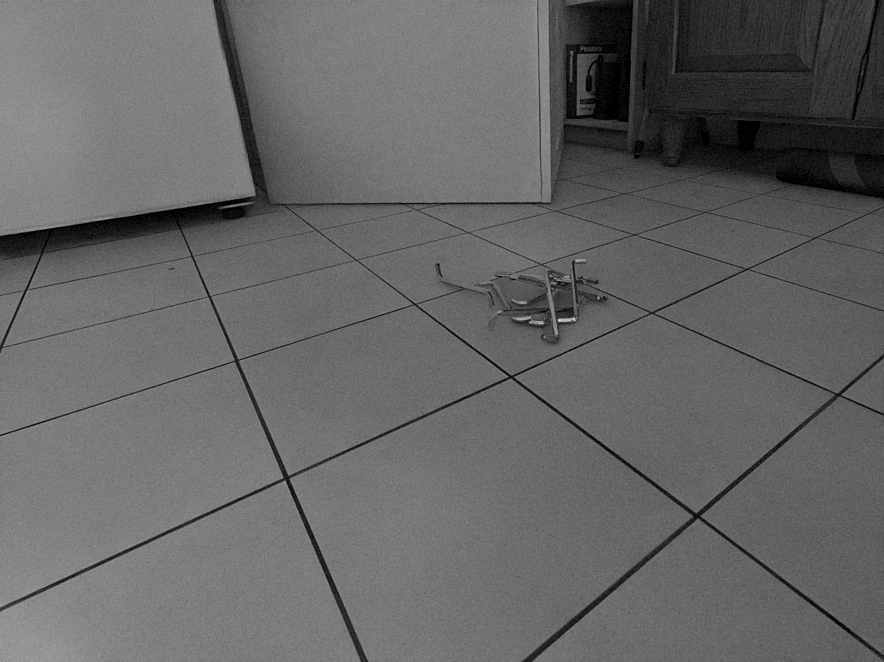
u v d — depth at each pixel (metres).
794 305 0.594
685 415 0.418
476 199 1.070
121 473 0.379
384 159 1.062
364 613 0.275
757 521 0.320
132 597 0.289
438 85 0.994
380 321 0.593
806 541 0.306
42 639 0.270
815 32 0.981
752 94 1.097
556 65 1.227
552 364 0.496
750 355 0.498
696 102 1.210
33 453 0.404
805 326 0.547
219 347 0.549
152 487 0.365
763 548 0.302
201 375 0.499
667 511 0.329
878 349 0.500
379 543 0.315
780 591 0.278
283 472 0.374
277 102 1.046
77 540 0.326
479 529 0.322
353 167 1.077
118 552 0.317
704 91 1.186
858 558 0.294
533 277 0.647
